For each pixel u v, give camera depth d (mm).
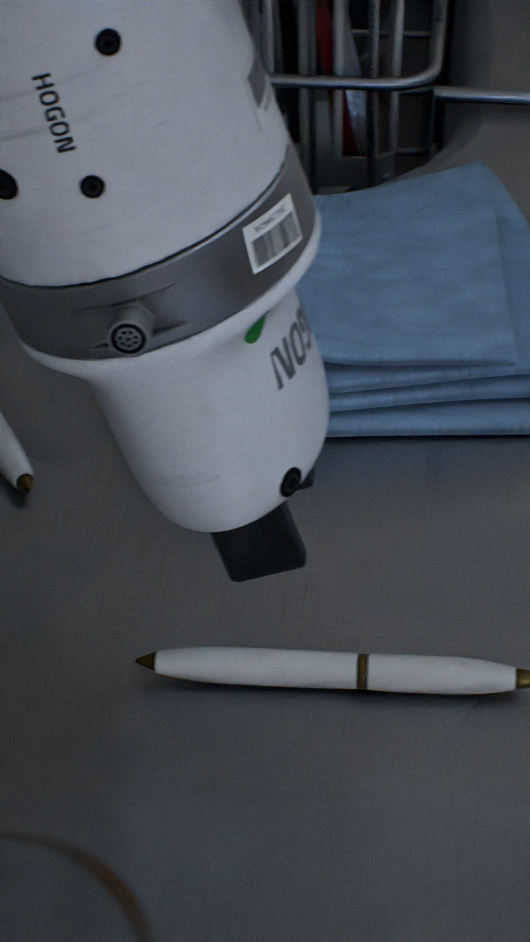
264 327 612
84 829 655
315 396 635
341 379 784
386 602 727
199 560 743
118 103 563
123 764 674
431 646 711
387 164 981
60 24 553
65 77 558
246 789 666
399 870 642
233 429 612
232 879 640
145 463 622
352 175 981
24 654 711
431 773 670
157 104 566
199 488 619
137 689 698
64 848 650
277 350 618
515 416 790
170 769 673
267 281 598
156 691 697
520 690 696
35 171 571
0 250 594
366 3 1327
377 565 740
